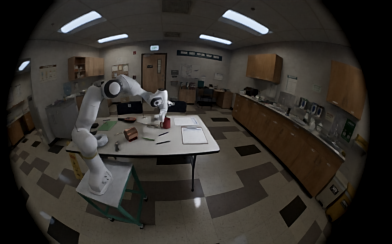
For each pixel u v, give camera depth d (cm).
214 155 186.5
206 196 114.6
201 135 104.6
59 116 120.2
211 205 103.0
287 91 179.2
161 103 87.4
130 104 178.0
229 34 227.8
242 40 247.2
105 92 44.4
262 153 191.1
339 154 39.3
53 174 73.2
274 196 100.3
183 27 221.0
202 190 122.8
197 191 121.2
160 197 108.9
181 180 135.8
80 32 111.2
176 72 404.8
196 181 135.7
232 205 100.8
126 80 56.3
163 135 100.5
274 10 65.9
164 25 205.5
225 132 264.4
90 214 60.7
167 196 111.5
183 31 251.0
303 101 135.3
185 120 133.0
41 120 89.6
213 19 160.4
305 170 96.0
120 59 339.8
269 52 205.8
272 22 99.8
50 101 116.5
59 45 91.1
